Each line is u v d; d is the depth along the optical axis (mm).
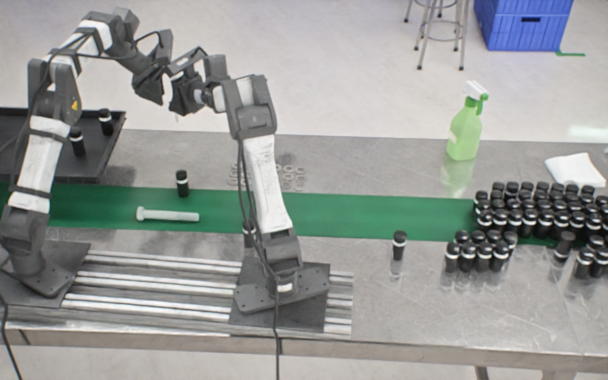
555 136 3411
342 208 1737
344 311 1464
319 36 4253
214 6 4584
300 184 1810
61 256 1556
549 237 1654
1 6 4553
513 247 1565
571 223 1617
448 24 4367
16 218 1440
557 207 1632
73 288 1524
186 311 1437
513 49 4079
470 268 1560
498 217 1610
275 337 1364
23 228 1432
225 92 1390
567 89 3750
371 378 2318
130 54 1681
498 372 2341
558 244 1573
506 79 3838
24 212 1453
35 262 1482
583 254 1512
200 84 1716
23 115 1911
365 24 4377
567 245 1557
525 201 1647
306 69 3939
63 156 1765
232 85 1398
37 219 1455
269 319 1412
